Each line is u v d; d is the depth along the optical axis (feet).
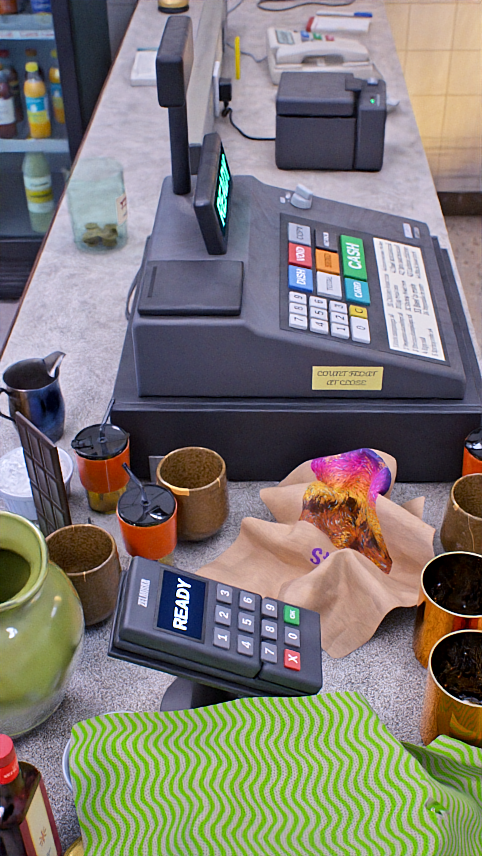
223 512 3.492
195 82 6.248
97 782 2.618
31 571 2.661
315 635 2.841
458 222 12.239
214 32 7.024
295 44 7.281
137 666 3.147
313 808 2.571
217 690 2.854
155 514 3.255
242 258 3.803
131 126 6.596
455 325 4.026
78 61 9.349
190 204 4.168
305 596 3.107
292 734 2.694
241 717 2.708
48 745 2.927
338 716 2.707
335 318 3.632
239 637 2.706
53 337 4.627
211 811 2.496
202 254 3.832
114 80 7.280
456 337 3.958
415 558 3.286
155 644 2.622
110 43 11.202
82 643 2.805
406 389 3.606
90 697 3.058
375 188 5.818
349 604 3.232
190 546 3.558
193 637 2.651
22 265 10.525
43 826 2.459
